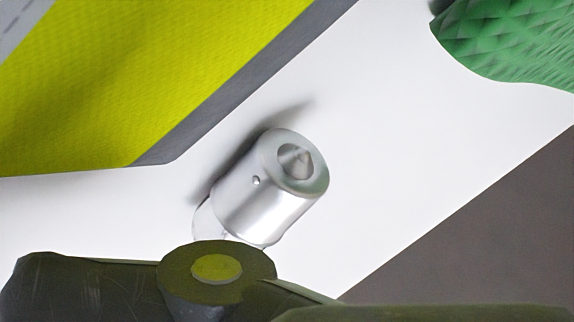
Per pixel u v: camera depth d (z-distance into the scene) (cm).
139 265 19.8
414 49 27.7
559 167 80.4
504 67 26.6
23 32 17.9
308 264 38.0
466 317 7.5
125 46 19.7
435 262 73.6
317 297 19.2
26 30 17.9
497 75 26.7
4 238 24.4
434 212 41.0
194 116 23.6
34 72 19.0
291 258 36.5
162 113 22.6
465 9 25.5
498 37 25.6
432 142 34.3
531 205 78.2
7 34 17.7
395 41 26.7
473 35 25.5
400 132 32.1
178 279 19.4
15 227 24.2
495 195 77.5
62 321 19.3
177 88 22.0
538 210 78.2
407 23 26.2
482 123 35.3
